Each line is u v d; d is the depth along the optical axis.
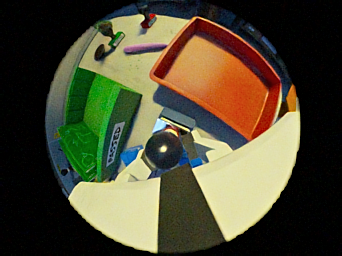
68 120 0.136
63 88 0.174
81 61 0.168
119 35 0.129
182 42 0.130
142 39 0.147
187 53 0.143
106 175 0.163
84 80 0.142
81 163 0.104
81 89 0.144
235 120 0.157
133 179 0.054
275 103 0.105
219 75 0.145
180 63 0.149
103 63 0.165
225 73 0.143
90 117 0.188
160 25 0.134
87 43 0.147
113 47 0.148
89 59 0.165
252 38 0.657
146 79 0.165
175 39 0.105
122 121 0.147
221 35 0.108
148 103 0.174
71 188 0.306
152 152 0.054
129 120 0.172
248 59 0.121
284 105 0.260
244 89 0.143
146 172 0.071
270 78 0.110
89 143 0.157
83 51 0.155
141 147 0.182
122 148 0.199
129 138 0.192
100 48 0.124
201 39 0.132
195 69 0.149
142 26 0.129
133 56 0.157
